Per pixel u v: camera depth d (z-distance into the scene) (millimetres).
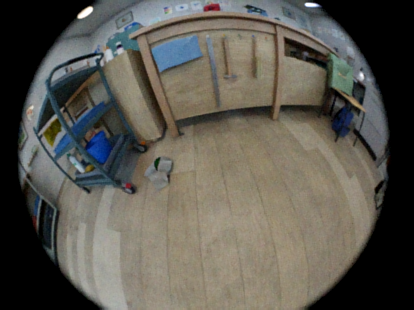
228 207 527
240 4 1003
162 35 425
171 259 374
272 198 504
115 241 423
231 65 635
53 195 591
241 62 616
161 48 471
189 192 621
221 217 498
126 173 799
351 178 346
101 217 536
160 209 569
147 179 728
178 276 308
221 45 528
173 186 663
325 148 604
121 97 634
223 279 282
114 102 587
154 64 561
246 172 644
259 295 171
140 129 856
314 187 459
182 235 460
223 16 342
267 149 728
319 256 185
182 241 439
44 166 494
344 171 414
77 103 553
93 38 902
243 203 525
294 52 1716
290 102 838
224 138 875
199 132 980
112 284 181
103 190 708
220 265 336
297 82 684
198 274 314
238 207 517
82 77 308
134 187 695
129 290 192
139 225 507
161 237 458
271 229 401
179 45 469
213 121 1063
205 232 459
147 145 995
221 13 312
